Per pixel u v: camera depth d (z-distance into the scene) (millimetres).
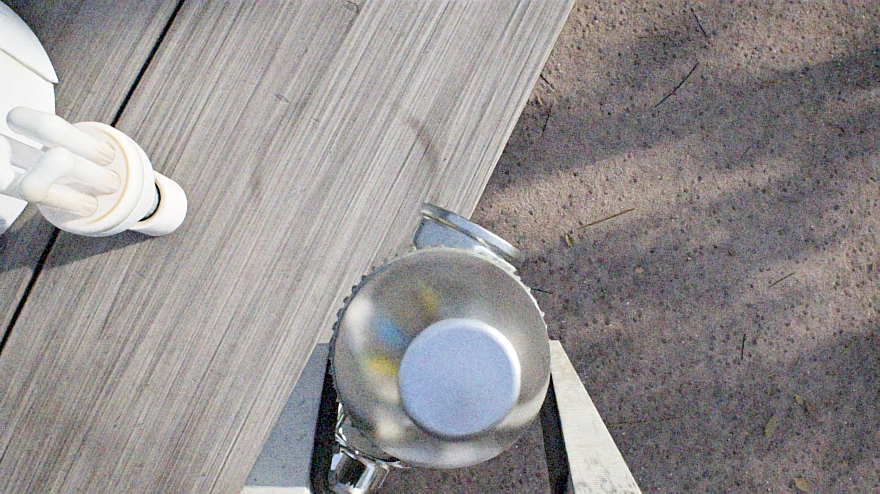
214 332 307
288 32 321
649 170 1216
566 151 1216
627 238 1203
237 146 315
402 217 314
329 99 318
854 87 1242
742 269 1203
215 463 301
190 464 301
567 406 122
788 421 1179
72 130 208
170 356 305
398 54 321
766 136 1227
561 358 132
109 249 309
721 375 1184
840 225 1215
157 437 302
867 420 1183
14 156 207
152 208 286
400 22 323
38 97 298
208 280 309
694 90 1233
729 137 1226
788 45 1246
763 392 1183
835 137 1231
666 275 1199
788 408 1181
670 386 1180
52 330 305
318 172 315
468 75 321
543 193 1208
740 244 1208
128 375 304
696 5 1250
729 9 1251
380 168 316
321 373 129
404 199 315
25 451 299
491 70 321
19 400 302
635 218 1207
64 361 304
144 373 304
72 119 315
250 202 313
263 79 319
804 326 1196
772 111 1233
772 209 1215
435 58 321
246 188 313
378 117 318
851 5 1258
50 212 236
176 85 317
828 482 1171
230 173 314
